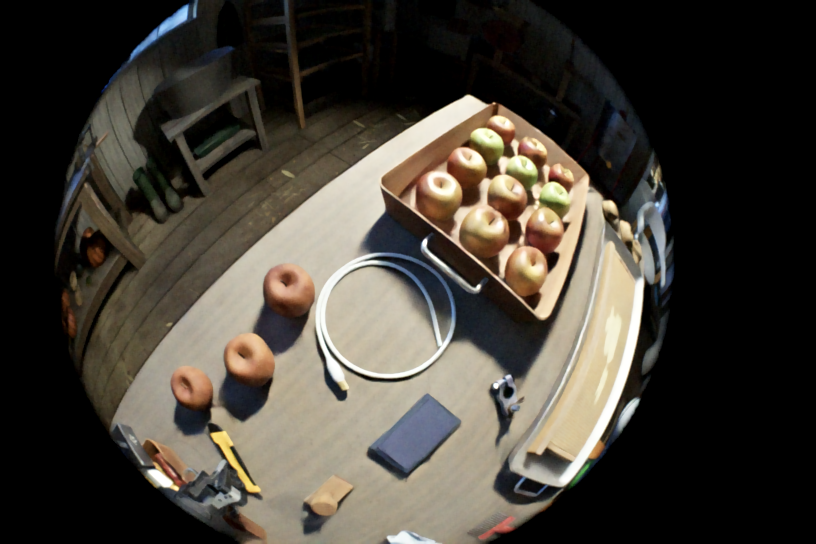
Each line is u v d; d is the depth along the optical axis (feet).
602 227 1.350
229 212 4.630
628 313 1.029
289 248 1.315
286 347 1.100
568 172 1.431
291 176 5.003
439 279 1.249
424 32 6.790
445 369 1.068
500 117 1.618
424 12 5.755
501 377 1.038
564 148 5.241
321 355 1.091
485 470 0.812
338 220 1.392
